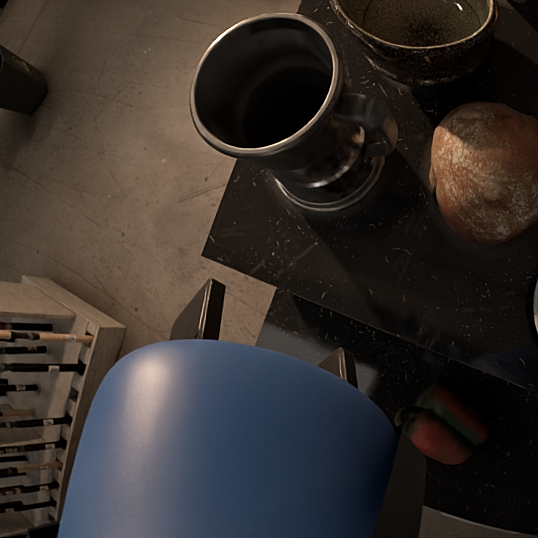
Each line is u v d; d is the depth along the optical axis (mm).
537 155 249
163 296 1610
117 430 67
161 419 67
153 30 1795
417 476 74
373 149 300
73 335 1479
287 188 341
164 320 1599
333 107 225
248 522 55
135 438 65
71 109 1938
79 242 1807
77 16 2057
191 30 1708
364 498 67
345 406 81
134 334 1645
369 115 230
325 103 224
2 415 1484
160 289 1618
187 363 76
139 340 1634
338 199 342
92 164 1828
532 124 259
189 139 1640
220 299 105
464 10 303
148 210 1677
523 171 249
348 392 85
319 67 279
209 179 1586
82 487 60
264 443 66
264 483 61
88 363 1533
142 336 1630
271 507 58
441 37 318
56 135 1957
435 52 255
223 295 106
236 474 61
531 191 252
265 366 79
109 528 52
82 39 1995
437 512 1164
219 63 266
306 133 227
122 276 1694
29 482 1642
